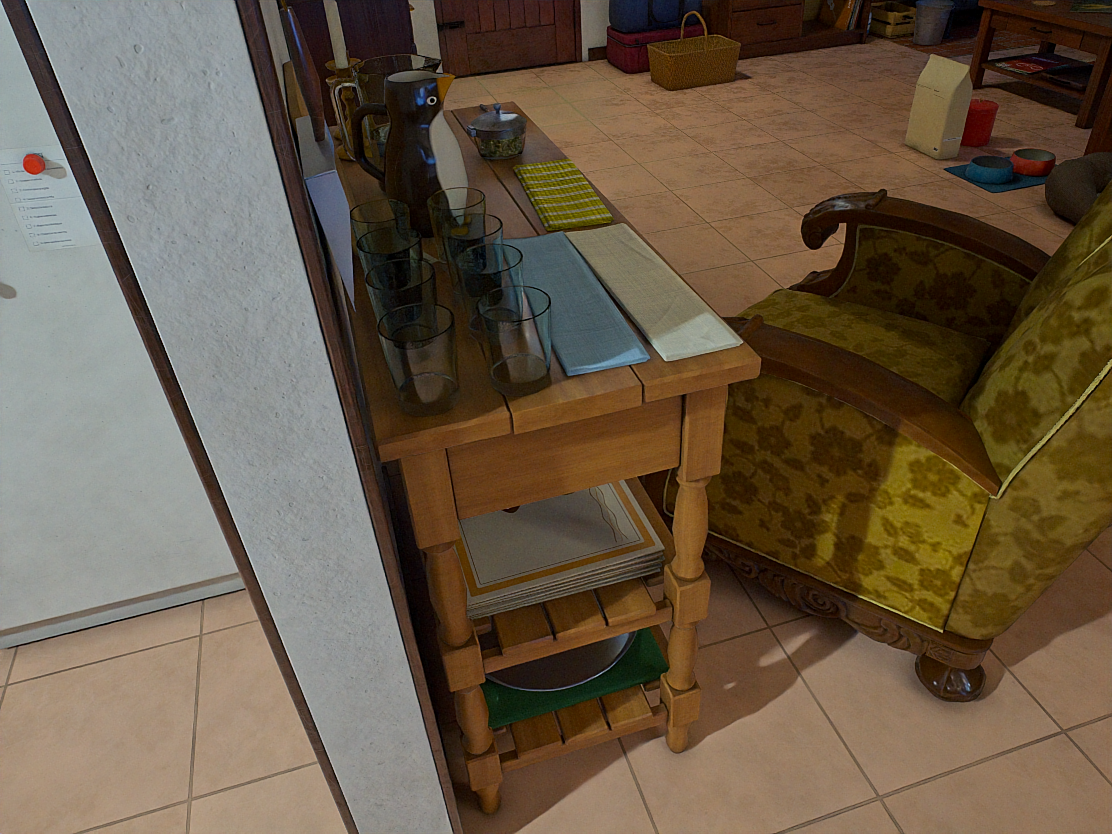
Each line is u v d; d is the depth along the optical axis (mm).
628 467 955
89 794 1360
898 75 4572
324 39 2769
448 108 4498
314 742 964
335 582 832
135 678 1543
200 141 565
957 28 5375
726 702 1438
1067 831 1232
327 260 1290
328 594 838
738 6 4810
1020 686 1434
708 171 3524
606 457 935
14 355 1258
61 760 1413
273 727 1444
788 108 4186
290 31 644
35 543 1453
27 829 1317
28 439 1340
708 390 910
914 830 1244
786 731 1387
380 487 1426
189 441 693
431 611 1638
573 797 1313
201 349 650
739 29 4890
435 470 859
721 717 1415
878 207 1706
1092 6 3770
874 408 1205
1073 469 1082
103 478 1421
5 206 1139
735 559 1558
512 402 830
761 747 1366
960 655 1347
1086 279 1029
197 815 1321
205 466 711
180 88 543
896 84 4433
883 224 1699
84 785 1373
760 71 4787
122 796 1354
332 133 1593
